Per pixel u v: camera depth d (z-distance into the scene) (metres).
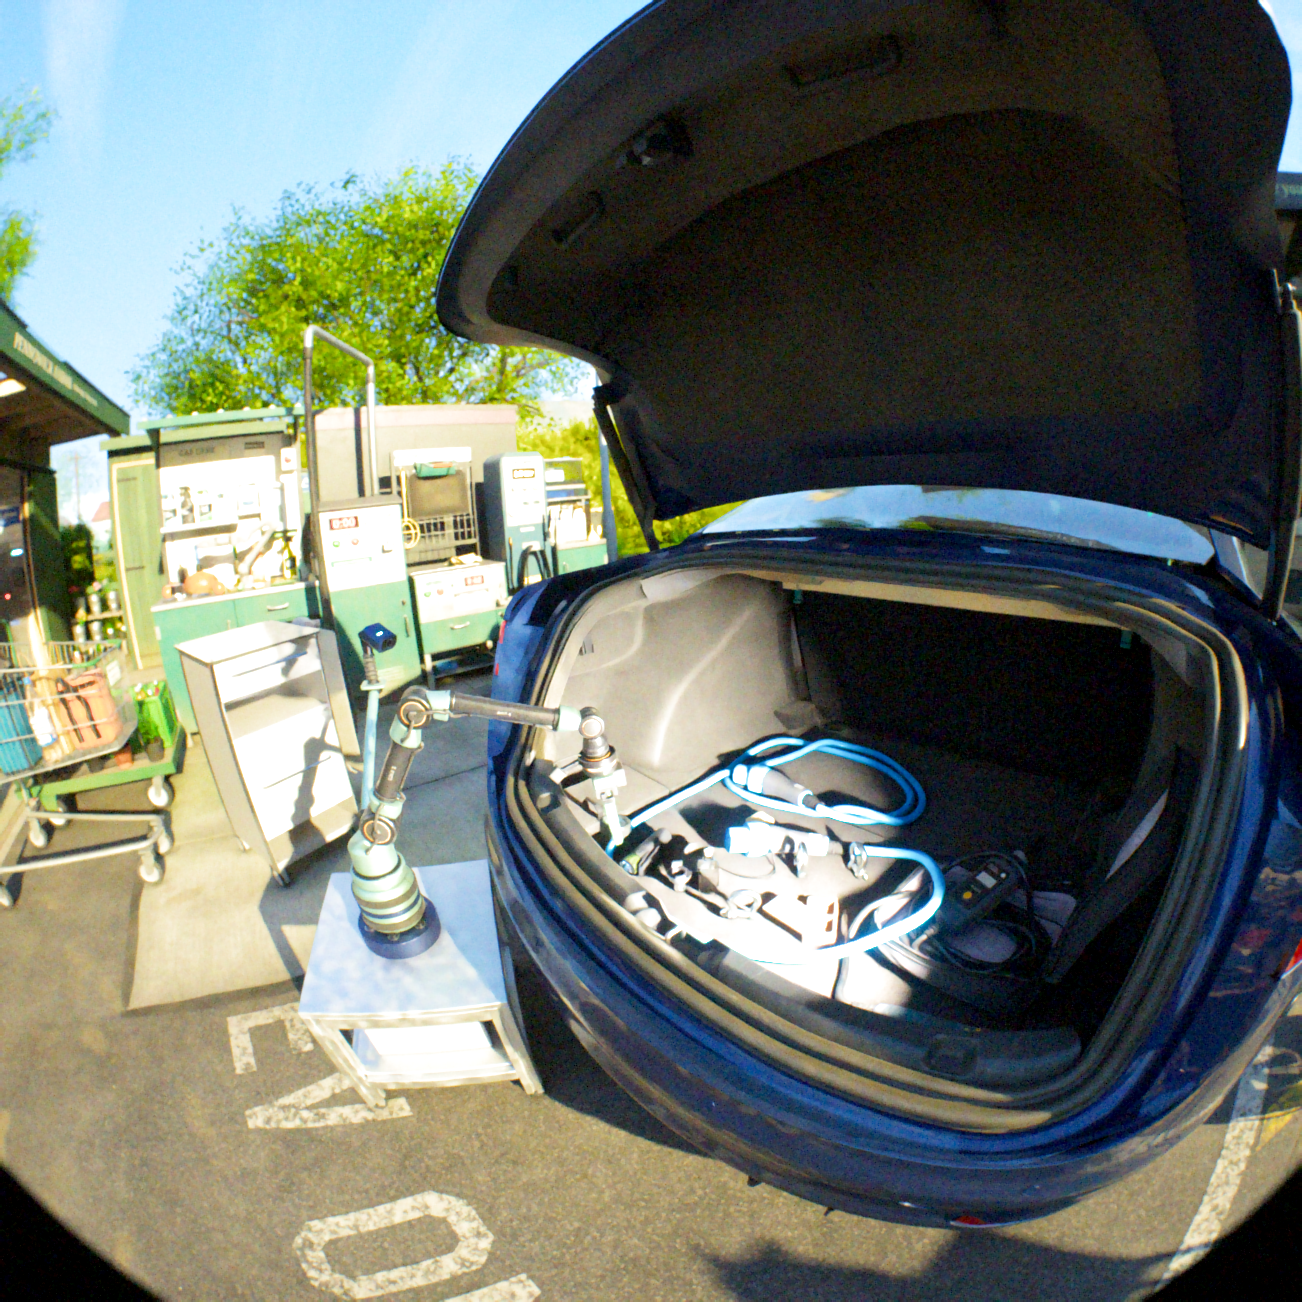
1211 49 0.104
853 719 1.561
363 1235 0.315
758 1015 0.478
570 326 1.069
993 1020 0.487
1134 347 0.499
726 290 1.006
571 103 0.494
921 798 1.100
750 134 0.579
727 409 1.142
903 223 0.696
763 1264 0.336
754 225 0.893
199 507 2.694
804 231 0.825
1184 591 0.513
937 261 0.687
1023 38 0.251
